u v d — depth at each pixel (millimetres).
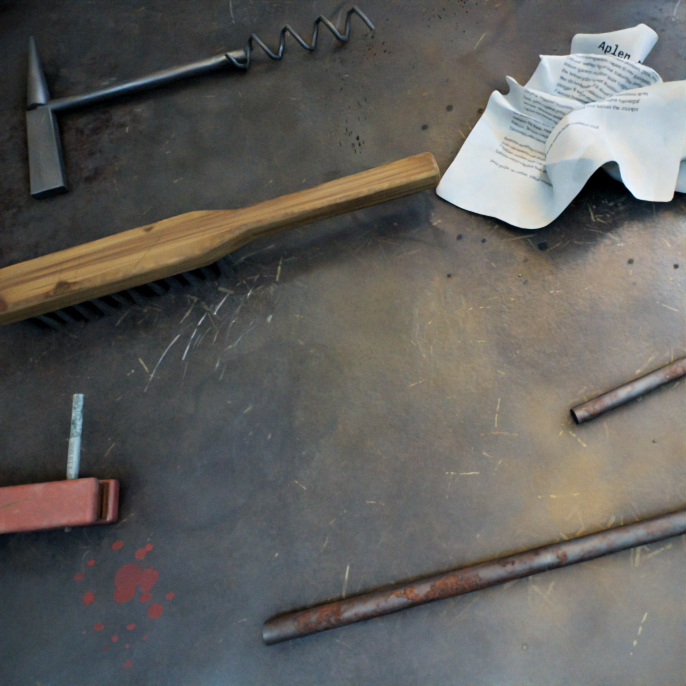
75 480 319
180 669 309
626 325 370
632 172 388
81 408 344
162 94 465
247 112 453
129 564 330
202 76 470
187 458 352
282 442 353
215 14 496
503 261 392
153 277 368
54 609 324
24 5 513
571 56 421
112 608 322
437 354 369
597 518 327
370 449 348
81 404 344
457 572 311
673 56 452
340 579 322
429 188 388
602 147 361
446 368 365
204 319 387
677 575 314
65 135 454
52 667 313
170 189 429
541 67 425
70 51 488
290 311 386
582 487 334
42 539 339
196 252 363
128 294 397
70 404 369
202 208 421
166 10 501
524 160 420
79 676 311
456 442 347
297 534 332
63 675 311
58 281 360
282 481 344
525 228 401
